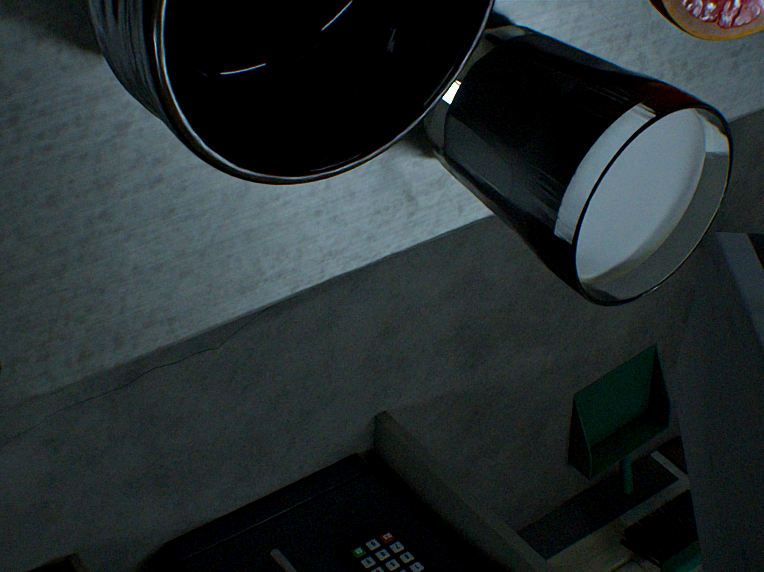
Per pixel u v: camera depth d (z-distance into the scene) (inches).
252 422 76.78
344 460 84.33
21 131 15.18
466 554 80.27
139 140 16.41
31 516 69.15
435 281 80.53
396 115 15.30
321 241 19.59
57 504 69.96
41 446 66.88
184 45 15.19
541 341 91.96
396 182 19.94
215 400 73.67
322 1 16.12
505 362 90.47
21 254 16.17
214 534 78.44
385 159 19.51
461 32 15.19
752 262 4.13
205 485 77.18
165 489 75.07
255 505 80.64
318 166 14.75
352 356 79.37
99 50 15.28
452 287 81.96
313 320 75.30
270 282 19.38
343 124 15.36
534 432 98.33
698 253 99.66
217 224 18.07
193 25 15.18
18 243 16.04
